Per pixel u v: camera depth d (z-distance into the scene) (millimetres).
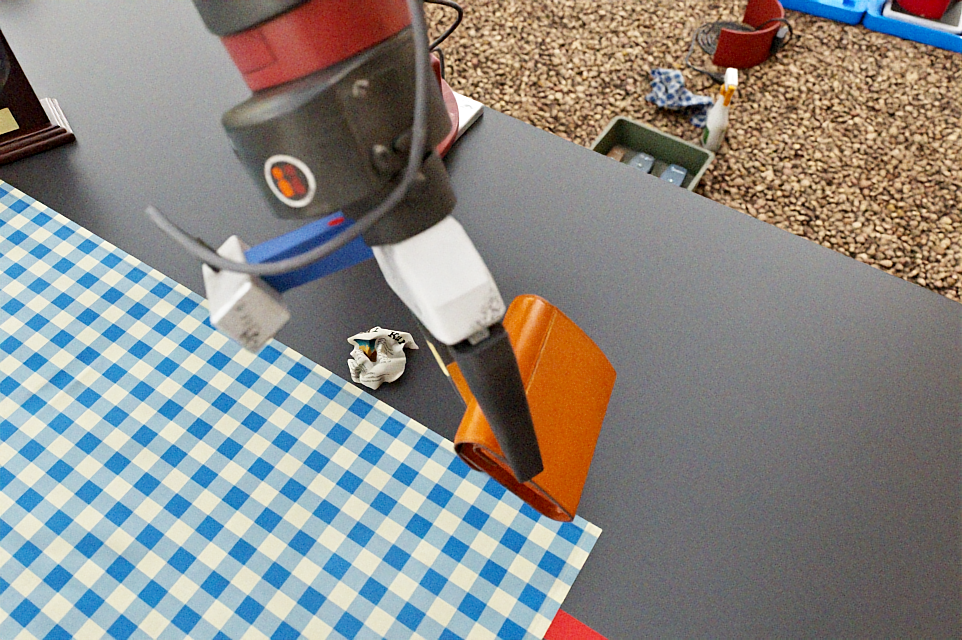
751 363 652
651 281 703
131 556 550
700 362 652
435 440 606
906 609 534
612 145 2112
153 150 799
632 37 2425
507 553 553
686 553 556
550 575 544
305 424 613
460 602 533
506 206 757
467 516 569
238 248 388
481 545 557
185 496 576
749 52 2293
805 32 2466
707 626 526
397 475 588
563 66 2343
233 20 312
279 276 369
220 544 555
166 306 680
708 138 2090
